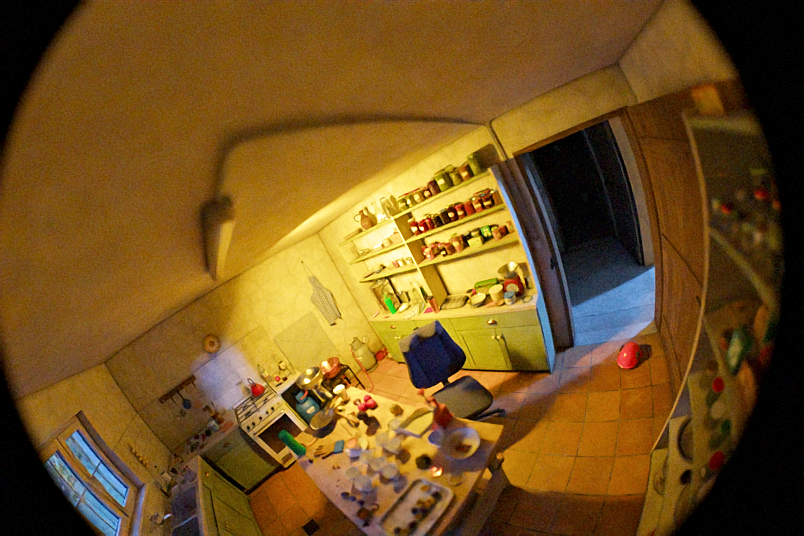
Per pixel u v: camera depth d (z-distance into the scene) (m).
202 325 2.374
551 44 0.481
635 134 0.874
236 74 0.246
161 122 0.220
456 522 0.812
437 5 0.262
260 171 0.640
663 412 0.626
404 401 2.549
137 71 0.114
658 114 0.480
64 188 0.118
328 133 0.658
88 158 0.137
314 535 1.058
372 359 3.527
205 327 2.395
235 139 0.397
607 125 1.738
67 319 0.302
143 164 0.259
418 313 2.598
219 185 0.516
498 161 1.697
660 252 1.018
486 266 2.207
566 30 0.381
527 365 1.902
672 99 0.312
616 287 2.048
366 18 0.257
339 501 0.816
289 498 1.543
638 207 1.736
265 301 3.023
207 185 0.502
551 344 1.841
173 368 1.963
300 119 0.495
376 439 1.150
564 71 0.802
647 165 0.880
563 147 5.278
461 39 0.399
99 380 1.024
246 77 0.266
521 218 1.788
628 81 0.719
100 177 0.185
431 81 0.596
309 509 1.374
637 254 1.994
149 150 0.246
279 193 0.948
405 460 0.977
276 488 1.709
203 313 2.420
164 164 0.308
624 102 0.830
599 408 1.115
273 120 0.434
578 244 3.495
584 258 3.027
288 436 1.174
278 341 2.980
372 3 0.225
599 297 2.148
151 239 0.500
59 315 0.246
